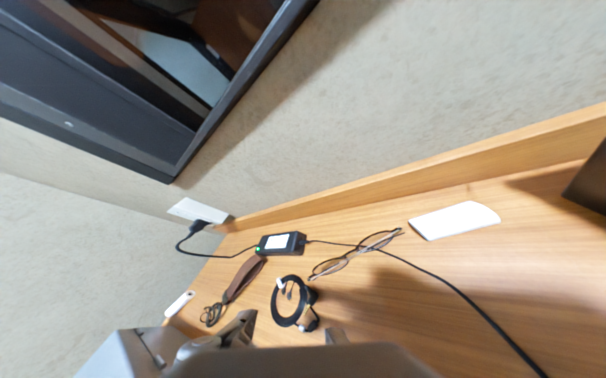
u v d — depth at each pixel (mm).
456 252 125
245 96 128
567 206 108
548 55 87
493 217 112
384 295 131
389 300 127
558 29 79
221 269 339
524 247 105
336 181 213
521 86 100
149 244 455
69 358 298
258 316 190
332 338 82
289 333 153
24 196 340
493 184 147
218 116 137
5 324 271
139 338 212
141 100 204
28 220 331
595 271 84
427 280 122
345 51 96
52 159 258
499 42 85
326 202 234
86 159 244
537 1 73
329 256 195
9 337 269
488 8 76
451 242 132
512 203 127
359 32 89
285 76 112
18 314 282
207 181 257
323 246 214
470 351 88
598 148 79
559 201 112
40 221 341
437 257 130
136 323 375
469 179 156
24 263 307
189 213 319
